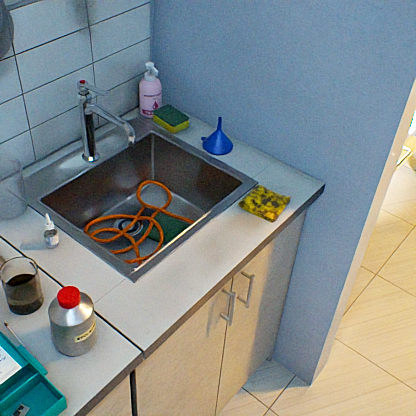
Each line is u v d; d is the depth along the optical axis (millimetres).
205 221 1310
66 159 1463
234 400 1904
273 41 1333
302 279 1700
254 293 1504
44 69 1333
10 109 1311
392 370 2021
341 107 1299
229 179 1456
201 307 1250
